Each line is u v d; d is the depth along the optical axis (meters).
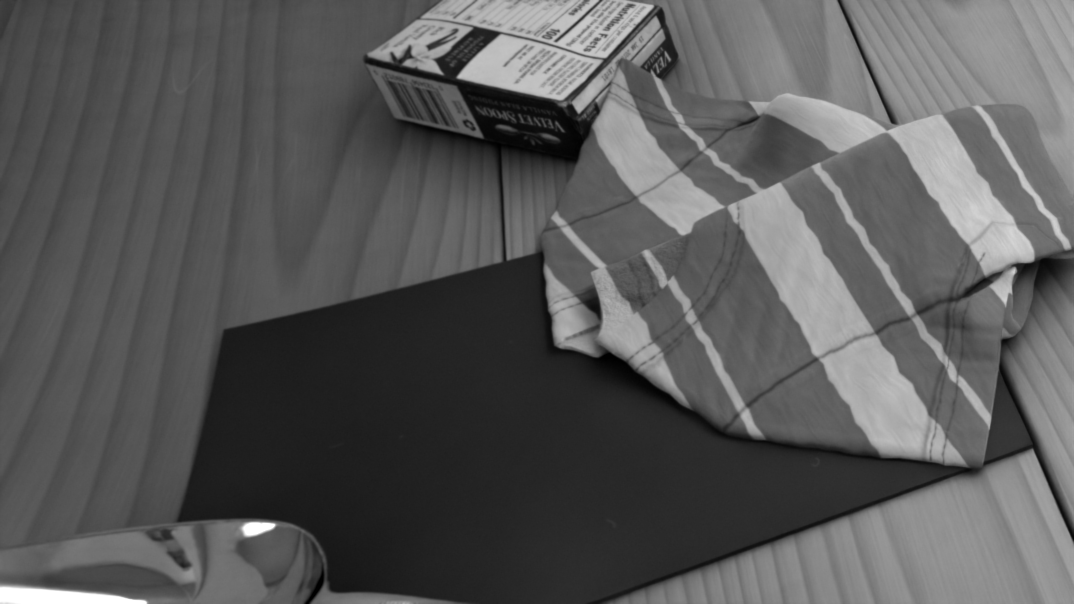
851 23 0.553
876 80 0.520
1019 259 0.394
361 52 0.530
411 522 0.349
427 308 0.412
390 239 0.442
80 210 0.451
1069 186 0.465
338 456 0.367
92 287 0.423
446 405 0.381
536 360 0.395
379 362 0.394
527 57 0.467
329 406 0.381
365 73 0.519
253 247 0.438
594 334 0.400
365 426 0.375
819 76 0.519
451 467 0.363
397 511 0.352
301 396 0.384
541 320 0.408
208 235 0.443
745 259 0.401
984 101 0.506
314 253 0.436
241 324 0.411
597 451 0.367
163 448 0.374
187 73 0.513
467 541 0.344
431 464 0.364
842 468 0.362
